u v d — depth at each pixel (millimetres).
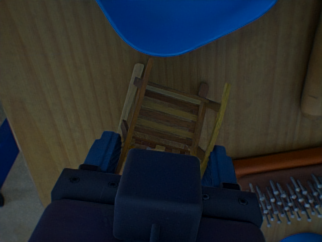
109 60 243
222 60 246
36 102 261
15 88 253
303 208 303
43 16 224
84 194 152
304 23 233
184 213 122
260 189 291
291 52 244
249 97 264
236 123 278
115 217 126
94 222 137
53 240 127
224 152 211
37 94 257
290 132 285
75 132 278
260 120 277
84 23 228
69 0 219
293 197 275
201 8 212
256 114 274
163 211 122
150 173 135
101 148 197
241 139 287
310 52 245
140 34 204
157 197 123
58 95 258
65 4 220
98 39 234
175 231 126
